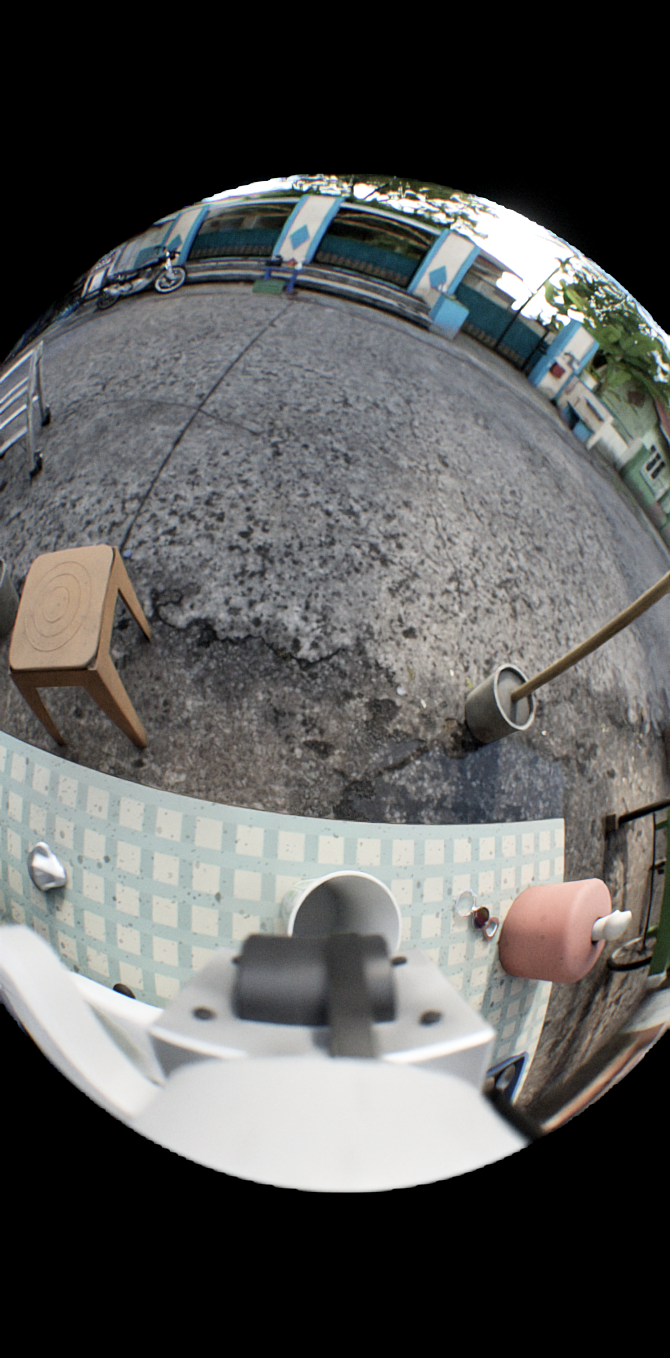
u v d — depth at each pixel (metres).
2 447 0.673
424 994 0.077
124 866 0.249
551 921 0.277
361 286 3.588
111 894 0.233
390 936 0.216
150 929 0.236
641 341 2.273
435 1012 0.063
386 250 3.235
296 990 0.068
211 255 2.882
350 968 0.071
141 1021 0.160
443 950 0.316
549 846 0.407
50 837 0.222
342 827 0.333
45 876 0.192
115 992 0.174
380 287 3.578
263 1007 0.064
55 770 0.247
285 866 0.303
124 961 0.211
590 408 4.441
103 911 0.222
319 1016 0.064
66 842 0.230
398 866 0.337
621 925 0.208
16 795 0.215
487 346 5.169
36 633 0.512
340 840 0.328
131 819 0.267
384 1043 0.054
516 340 4.766
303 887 0.236
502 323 4.479
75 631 0.553
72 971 0.175
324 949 0.081
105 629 0.615
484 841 0.377
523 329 4.406
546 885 0.348
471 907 0.340
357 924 0.260
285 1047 0.052
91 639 0.564
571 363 4.335
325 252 3.363
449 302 3.311
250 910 0.277
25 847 0.202
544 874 0.390
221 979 0.084
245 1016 0.062
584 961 0.234
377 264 3.631
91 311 1.907
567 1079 0.751
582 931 0.246
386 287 3.739
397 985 0.086
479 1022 0.055
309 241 2.973
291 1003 0.065
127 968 0.209
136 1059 0.098
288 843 0.311
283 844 0.310
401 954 0.112
